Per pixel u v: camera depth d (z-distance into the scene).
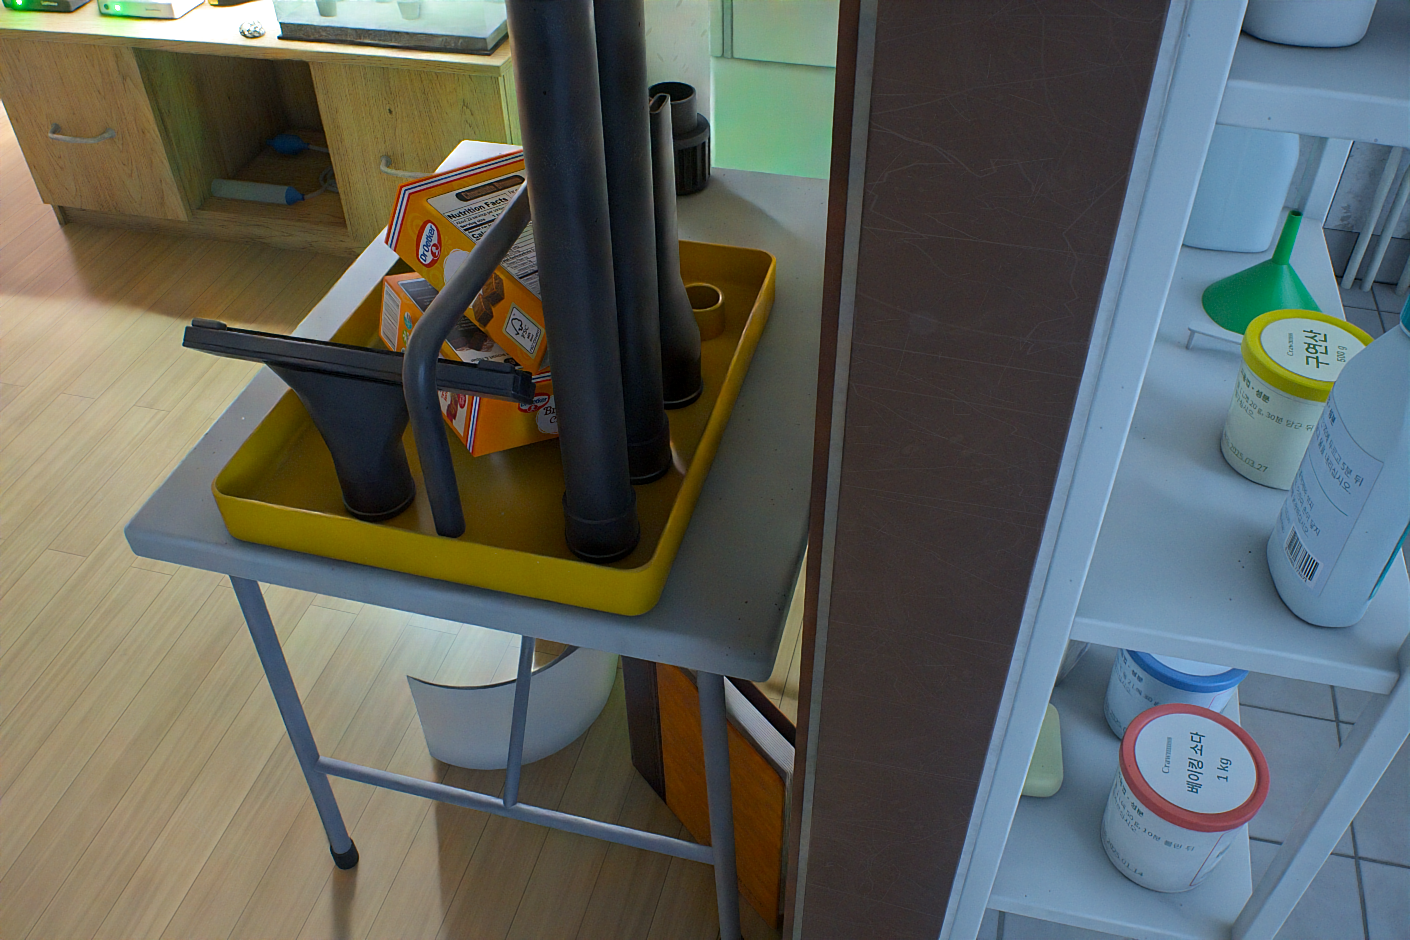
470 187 0.974
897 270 0.488
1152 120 0.450
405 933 1.290
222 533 0.936
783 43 1.858
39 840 1.376
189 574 1.698
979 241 0.470
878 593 0.618
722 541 0.922
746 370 1.069
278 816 1.401
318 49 1.986
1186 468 0.858
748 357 1.068
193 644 1.601
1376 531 0.682
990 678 0.640
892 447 0.551
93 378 2.053
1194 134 0.528
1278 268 0.970
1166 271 0.576
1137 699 1.059
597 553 0.890
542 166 0.683
